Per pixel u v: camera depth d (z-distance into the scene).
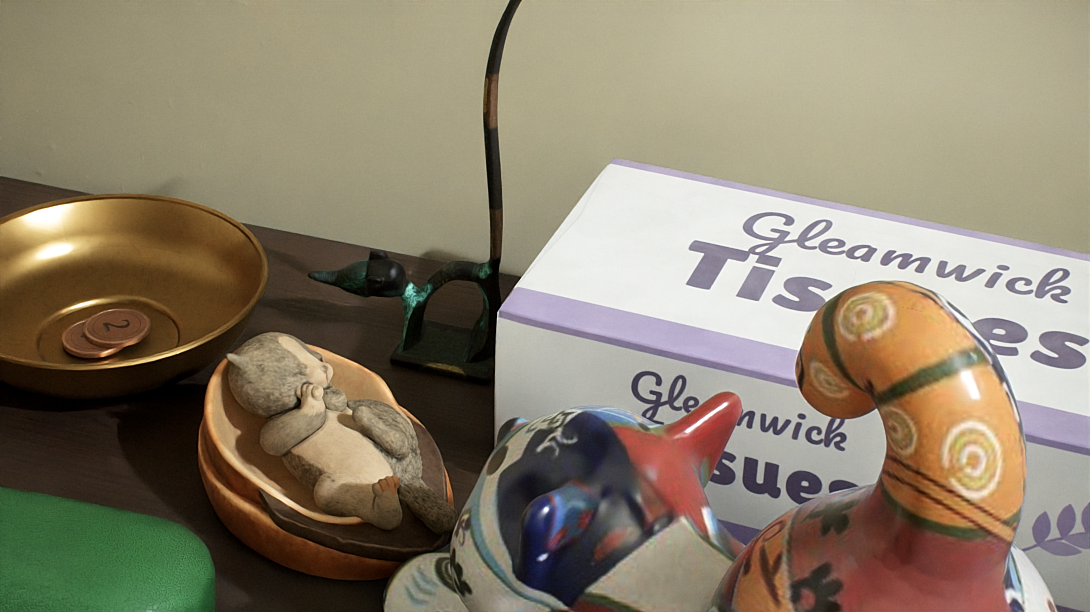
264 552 0.647
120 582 0.586
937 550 0.451
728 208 0.710
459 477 0.692
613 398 0.651
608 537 0.535
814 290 0.666
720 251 0.685
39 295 0.768
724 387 0.633
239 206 0.854
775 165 0.764
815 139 0.753
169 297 0.772
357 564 0.636
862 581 0.462
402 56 0.790
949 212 0.751
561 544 0.534
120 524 0.610
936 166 0.743
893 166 0.749
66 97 0.853
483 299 0.736
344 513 0.647
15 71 0.854
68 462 0.693
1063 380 0.625
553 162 0.794
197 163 0.849
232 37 0.811
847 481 0.634
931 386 0.438
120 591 0.584
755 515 0.654
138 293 0.775
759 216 0.706
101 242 0.788
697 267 0.676
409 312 0.745
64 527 0.604
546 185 0.800
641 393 0.646
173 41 0.821
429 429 0.715
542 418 0.566
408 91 0.798
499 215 0.714
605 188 0.720
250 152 0.837
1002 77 0.717
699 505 0.551
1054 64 0.709
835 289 0.667
